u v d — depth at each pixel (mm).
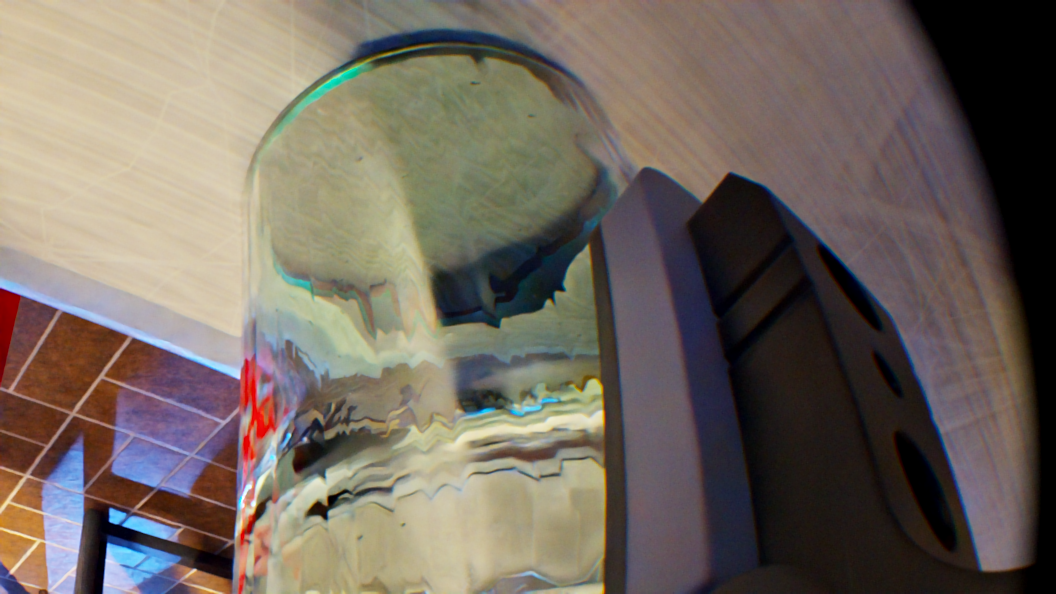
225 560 2066
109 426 1700
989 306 77
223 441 1702
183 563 2043
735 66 66
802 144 71
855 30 55
